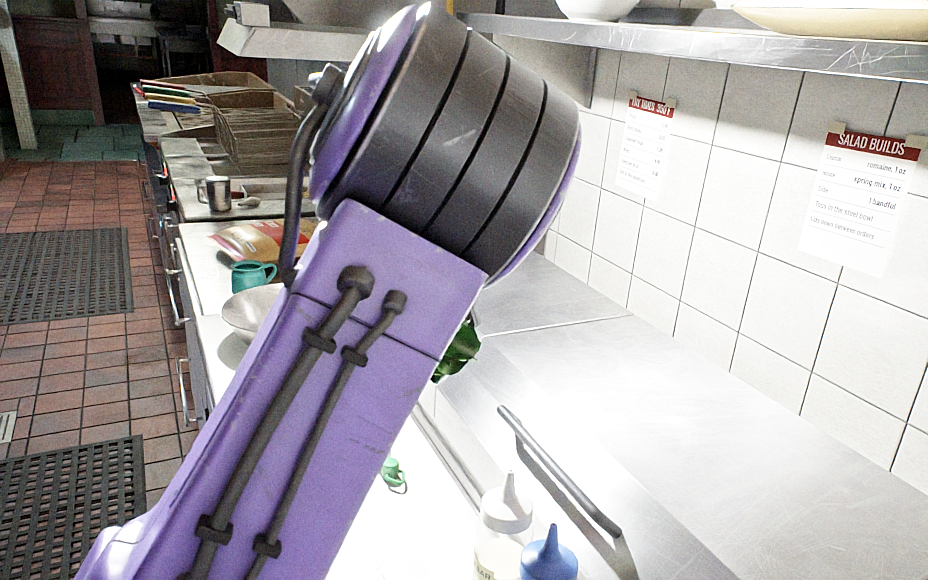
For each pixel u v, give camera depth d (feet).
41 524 7.191
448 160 0.779
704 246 4.313
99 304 12.043
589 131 5.257
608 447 2.724
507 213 0.811
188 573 0.798
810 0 2.535
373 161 0.769
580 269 5.563
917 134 3.128
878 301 3.364
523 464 2.902
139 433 8.685
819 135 3.543
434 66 0.769
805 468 2.697
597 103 5.135
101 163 21.103
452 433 3.411
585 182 5.384
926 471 3.262
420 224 0.818
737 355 4.174
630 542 2.412
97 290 12.531
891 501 2.553
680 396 3.137
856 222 3.396
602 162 5.151
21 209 16.505
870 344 3.422
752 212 3.957
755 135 3.887
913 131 3.142
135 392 9.542
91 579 0.858
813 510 2.469
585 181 5.392
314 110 0.866
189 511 0.792
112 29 36.027
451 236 0.825
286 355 0.796
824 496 2.547
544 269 4.587
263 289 4.713
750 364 4.094
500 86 0.810
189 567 0.798
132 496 7.647
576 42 3.605
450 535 3.028
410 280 0.819
